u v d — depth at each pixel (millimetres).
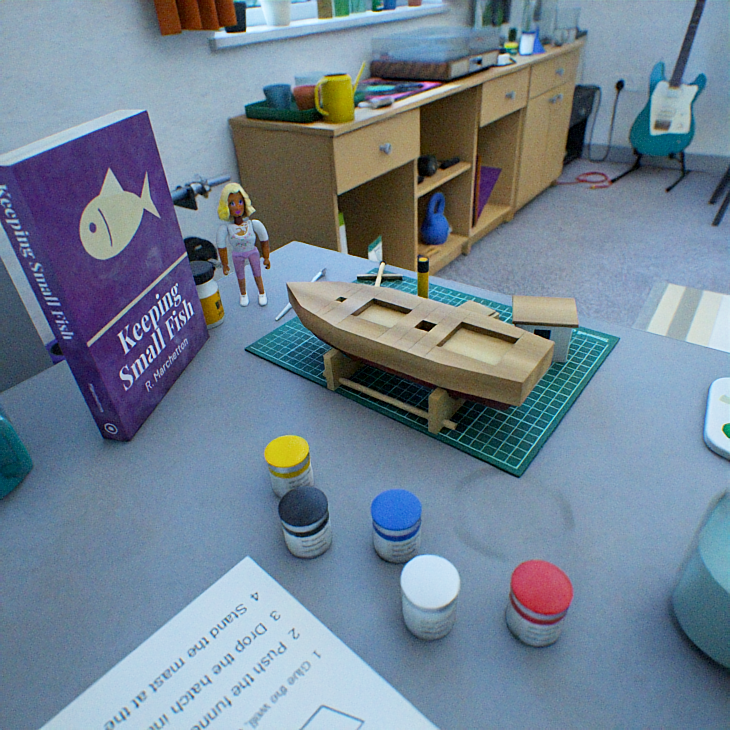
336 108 1460
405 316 454
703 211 2681
